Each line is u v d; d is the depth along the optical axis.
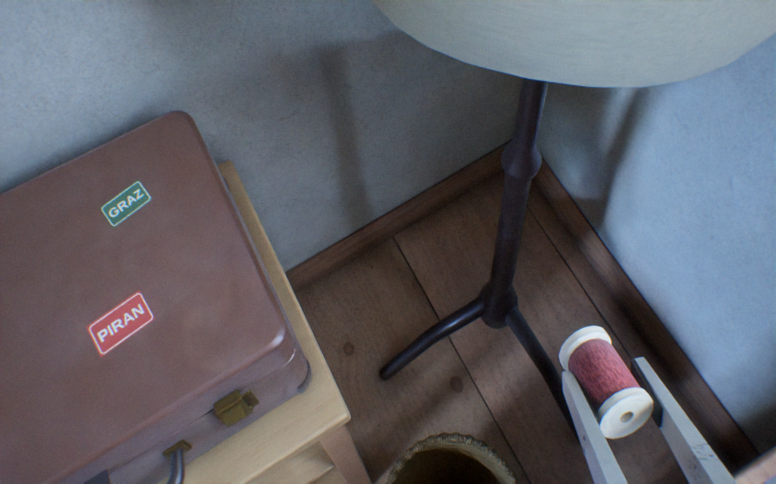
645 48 0.453
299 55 0.933
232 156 1.012
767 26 0.457
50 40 0.739
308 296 1.396
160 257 0.747
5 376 0.706
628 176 1.138
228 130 0.968
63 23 0.733
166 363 0.699
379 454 1.261
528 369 1.304
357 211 1.315
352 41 0.966
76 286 0.741
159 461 0.755
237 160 1.025
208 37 0.835
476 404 1.284
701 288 1.089
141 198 0.778
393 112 1.140
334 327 1.365
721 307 1.063
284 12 0.866
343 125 1.095
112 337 0.714
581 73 0.484
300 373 0.790
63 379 0.700
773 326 0.974
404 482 1.085
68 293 0.738
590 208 1.309
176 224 0.762
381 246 1.429
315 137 1.080
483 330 1.340
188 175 0.787
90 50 0.770
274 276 0.896
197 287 0.730
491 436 1.260
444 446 1.054
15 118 0.787
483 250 1.409
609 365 0.341
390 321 1.362
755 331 1.015
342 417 0.817
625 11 0.426
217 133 0.961
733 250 0.977
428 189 1.394
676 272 1.133
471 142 1.350
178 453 0.746
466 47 0.495
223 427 0.780
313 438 0.812
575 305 1.348
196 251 0.747
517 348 1.321
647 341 1.303
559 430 1.256
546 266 1.385
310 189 1.178
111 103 0.835
